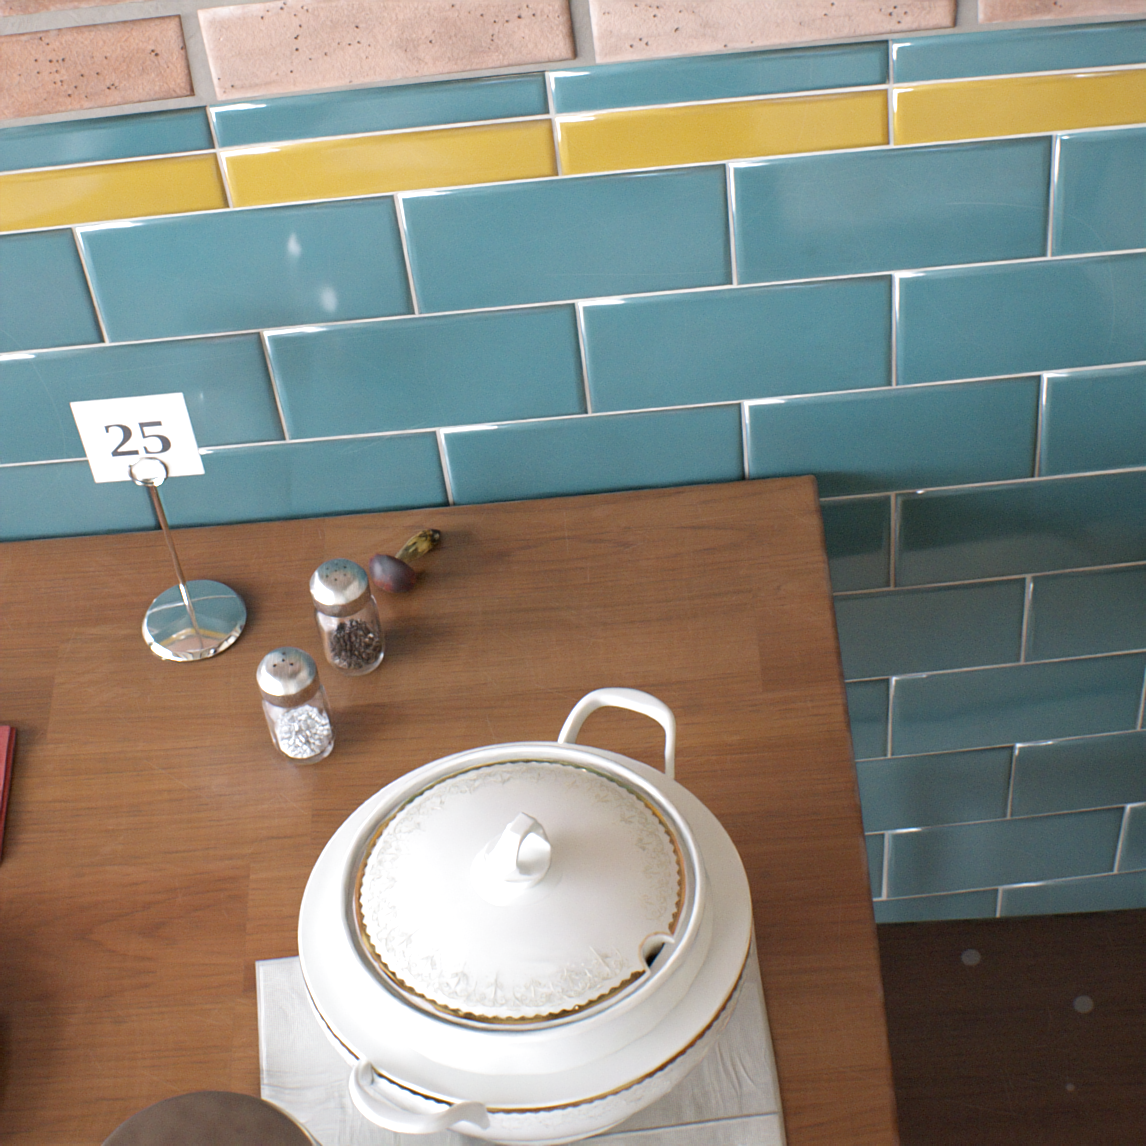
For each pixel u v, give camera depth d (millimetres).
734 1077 1296
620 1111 1200
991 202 1475
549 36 1395
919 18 1383
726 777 1453
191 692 1560
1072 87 1414
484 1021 1190
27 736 1549
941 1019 1621
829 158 1454
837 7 1379
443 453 1632
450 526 1639
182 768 1514
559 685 1525
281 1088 1326
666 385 1583
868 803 1898
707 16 1385
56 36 1400
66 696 1570
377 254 1509
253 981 1388
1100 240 1494
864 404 1595
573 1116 1188
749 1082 1292
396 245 1504
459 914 1226
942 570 1707
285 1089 1326
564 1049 1188
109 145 1451
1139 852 1954
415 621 1580
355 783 1488
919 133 1439
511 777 1300
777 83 1416
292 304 1538
